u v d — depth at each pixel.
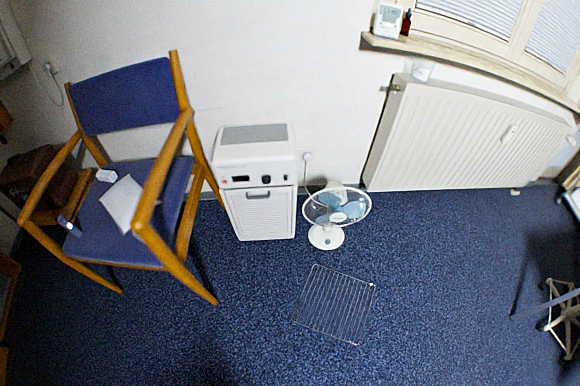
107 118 0.668
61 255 0.604
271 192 0.821
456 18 0.572
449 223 1.182
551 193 1.321
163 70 0.583
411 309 0.922
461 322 0.854
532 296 0.855
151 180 0.494
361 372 0.780
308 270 1.057
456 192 1.319
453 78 0.723
